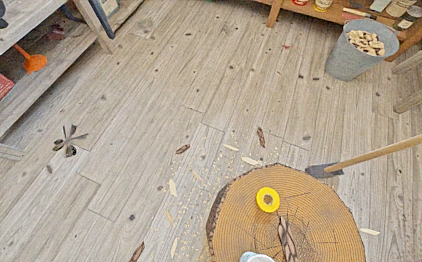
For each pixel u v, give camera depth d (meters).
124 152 0.995
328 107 1.151
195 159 0.989
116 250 0.807
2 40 0.719
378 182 0.961
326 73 1.268
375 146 1.047
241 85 1.207
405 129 1.098
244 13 1.522
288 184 0.540
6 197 0.886
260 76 1.243
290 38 1.408
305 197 0.526
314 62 1.309
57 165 0.957
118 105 1.119
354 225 0.499
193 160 0.986
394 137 1.074
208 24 1.453
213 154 1.003
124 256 0.799
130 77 1.212
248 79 1.229
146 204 0.889
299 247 0.474
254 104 1.146
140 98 1.144
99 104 1.119
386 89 1.222
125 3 1.445
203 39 1.380
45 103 1.112
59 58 1.046
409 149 1.044
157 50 1.321
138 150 1.002
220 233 0.483
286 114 1.122
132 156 0.987
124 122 1.072
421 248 0.839
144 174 0.949
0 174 0.931
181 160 0.985
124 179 0.936
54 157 0.974
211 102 1.145
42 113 1.083
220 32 1.417
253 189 0.532
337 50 1.133
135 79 1.206
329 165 0.924
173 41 1.363
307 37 1.418
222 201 0.519
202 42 1.366
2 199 0.882
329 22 1.500
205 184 0.935
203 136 1.047
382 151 0.613
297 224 0.496
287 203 0.518
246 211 0.507
